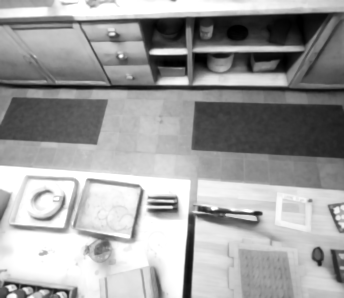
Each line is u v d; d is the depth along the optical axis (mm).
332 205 981
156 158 2081
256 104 2180
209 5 1492
